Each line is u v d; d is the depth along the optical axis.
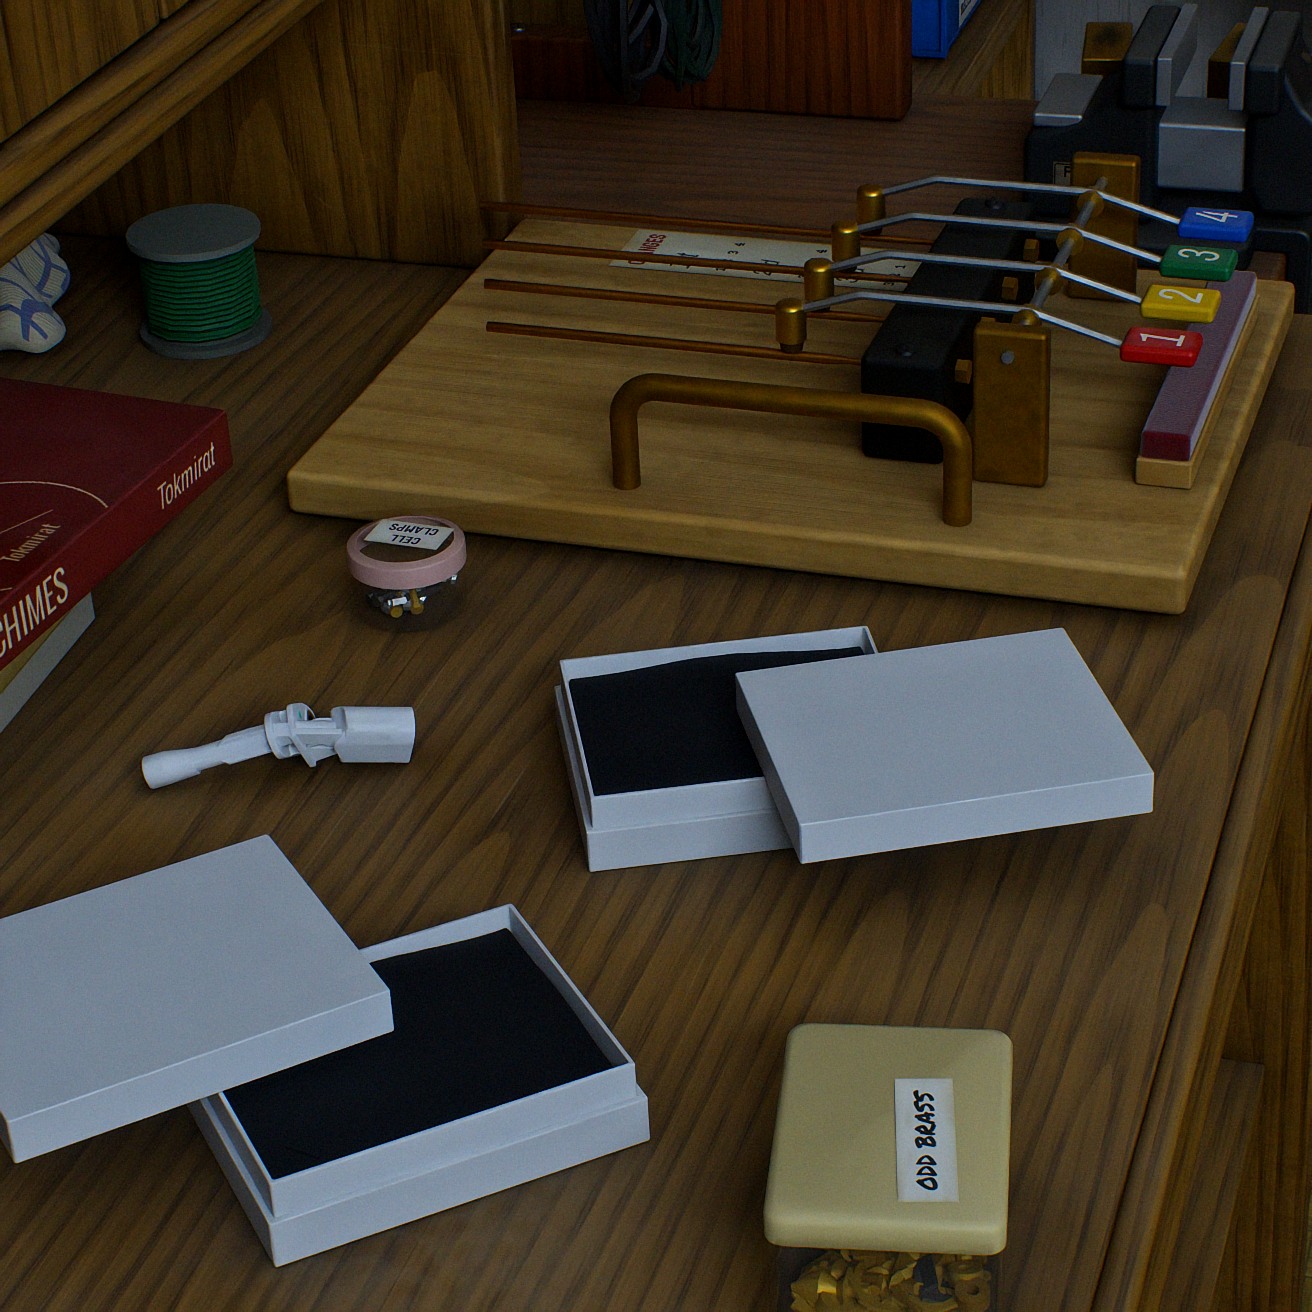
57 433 0.947
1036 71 2.043
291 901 0.774
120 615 0.980
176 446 0.936
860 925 0.814
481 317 1.119
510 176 1.190
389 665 0.944
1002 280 1.050
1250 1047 1.275
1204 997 0.781
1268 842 0.888
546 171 1.349
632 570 0.989
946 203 1.295
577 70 1.415
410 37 1.164
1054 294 1.009
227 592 0.989
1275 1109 1.287
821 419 1.032
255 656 0.953
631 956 0.807
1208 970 0.791
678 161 1.352
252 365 1.140
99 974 0.751
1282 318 1.088
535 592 0.979
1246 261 1.216
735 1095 0.755
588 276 1.146
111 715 0.926
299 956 0.753
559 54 1.413
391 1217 0.716
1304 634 0.937
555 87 1.422
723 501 0.984
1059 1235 0.705
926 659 0.862
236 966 0.751
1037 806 0.804
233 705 0.928
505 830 0.861
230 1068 0.726
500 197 1.187
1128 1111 0.742
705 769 0.847
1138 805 0.810
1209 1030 0.775
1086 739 0.822
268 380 1.128
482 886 0.838
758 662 0.896
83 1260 0.714
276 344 1.155
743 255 1.156
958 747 0.821
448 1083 0.731
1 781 0.897
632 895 0.831
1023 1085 0.753
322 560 1.005
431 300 1.184
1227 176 1.223
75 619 0.963
